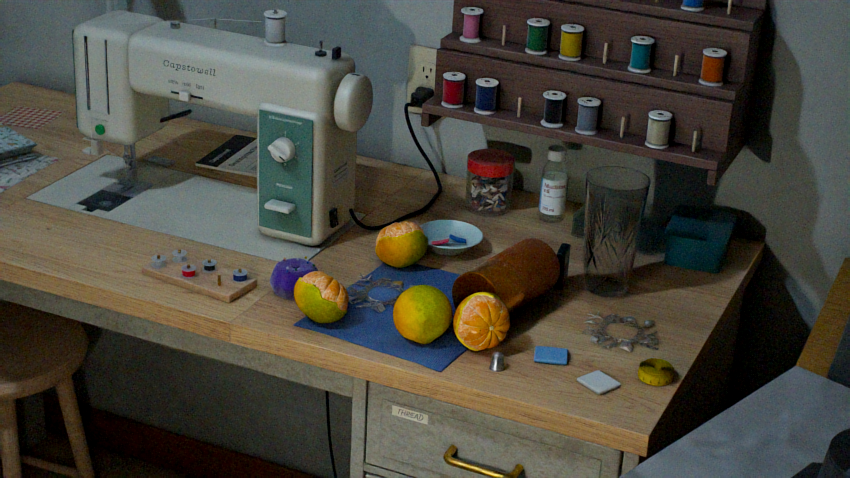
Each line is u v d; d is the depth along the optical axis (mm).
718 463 1585
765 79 2131
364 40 2382
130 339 2837
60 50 2649
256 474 2814
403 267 2075
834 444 1477
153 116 2227
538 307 1986
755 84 2140
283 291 1958
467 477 1868
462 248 2096
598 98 2087
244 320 1910
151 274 2007
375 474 1939
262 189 2107
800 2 2069
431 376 1803
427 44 2337
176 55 2098
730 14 2054
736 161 2195
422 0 2313
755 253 2181
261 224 2130
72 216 2179
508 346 1882
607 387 1789
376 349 1856
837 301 2026
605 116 2093
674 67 2057
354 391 1898
